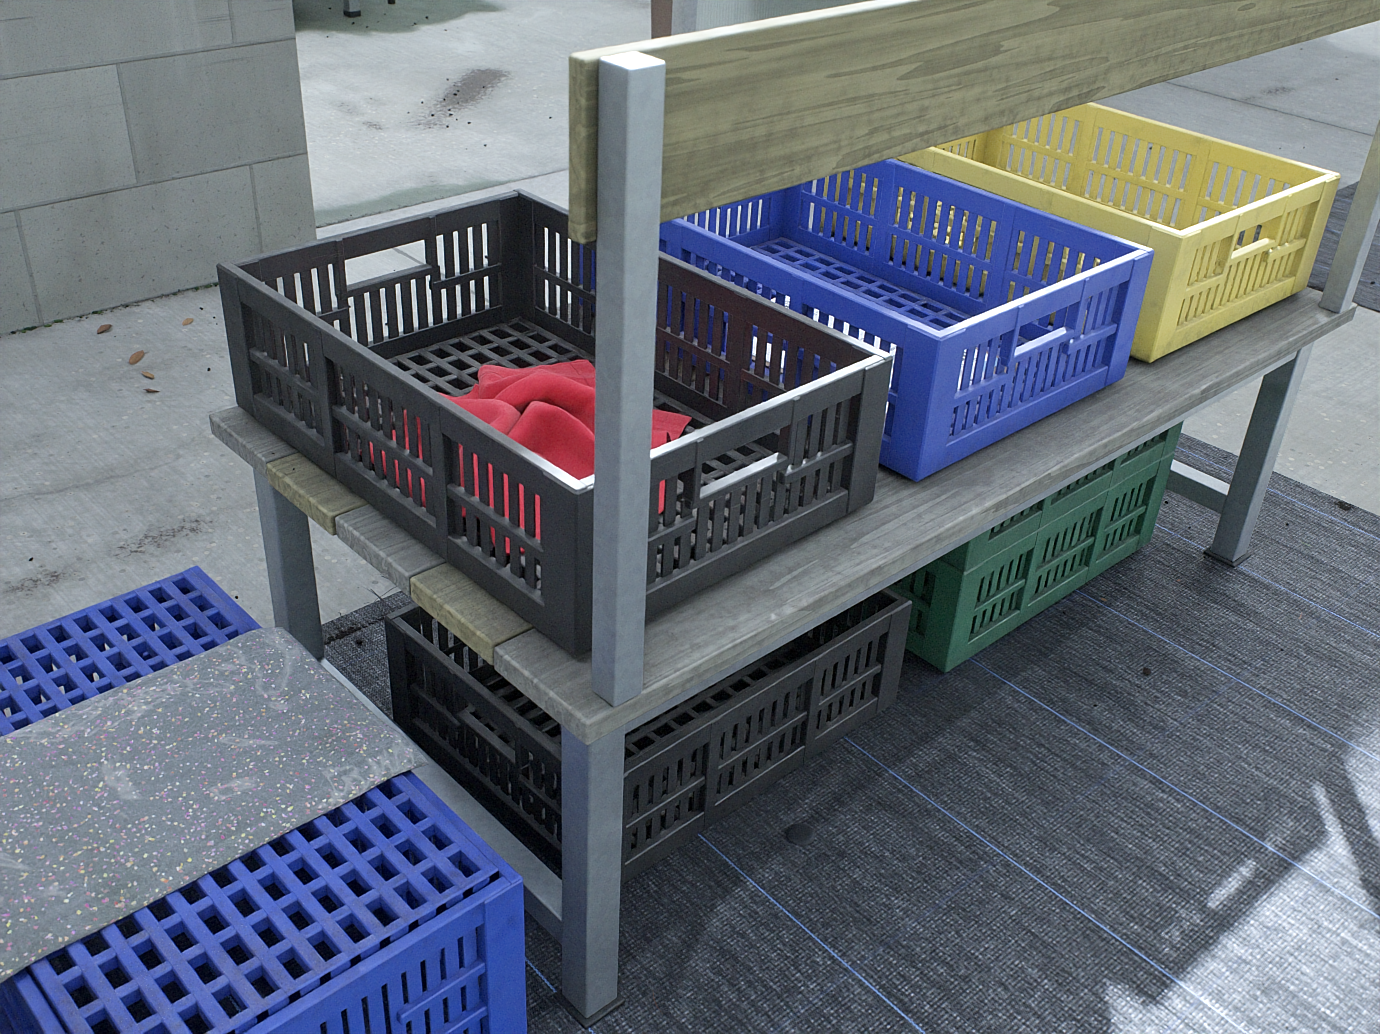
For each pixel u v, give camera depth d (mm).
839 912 1469
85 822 1186
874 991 1385
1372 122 4157
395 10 4758
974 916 1474
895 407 1381
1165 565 2065
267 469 1383
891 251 1909
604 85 845
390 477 1280
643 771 1410
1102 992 1398
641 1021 1342
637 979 1383
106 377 2405
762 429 1179
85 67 2424
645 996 1366
